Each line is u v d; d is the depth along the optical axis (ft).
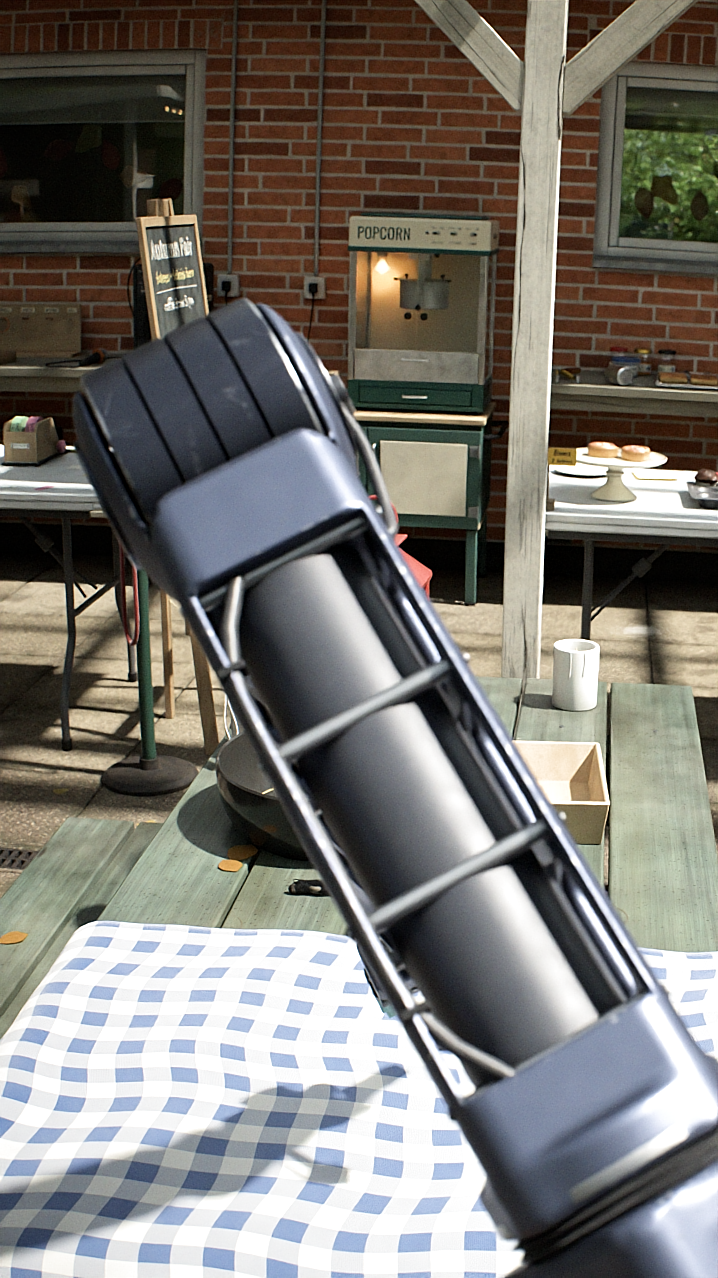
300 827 1.890
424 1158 4.088
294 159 18.860
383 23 18.367
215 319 2.141
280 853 5.875
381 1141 4.147
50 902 7.435
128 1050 4.469
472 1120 1.745
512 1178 1.714
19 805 12.112
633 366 19.149
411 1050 4.621
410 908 1.868
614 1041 1.778
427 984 1.892
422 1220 3.824
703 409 18.381
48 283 19.210
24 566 19.628
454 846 1.906
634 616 18.936
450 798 1.938
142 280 18.142
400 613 2.236
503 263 19.404
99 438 2.047
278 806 5.730
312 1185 3.924
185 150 18.926
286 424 2.093
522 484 12.142
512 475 12.116
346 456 2.155
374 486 2.242
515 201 19.147
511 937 1.864
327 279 19.371
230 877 5.689
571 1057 1.768
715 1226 1.683
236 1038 4.598
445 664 1.994
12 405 19.707
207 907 5.436
